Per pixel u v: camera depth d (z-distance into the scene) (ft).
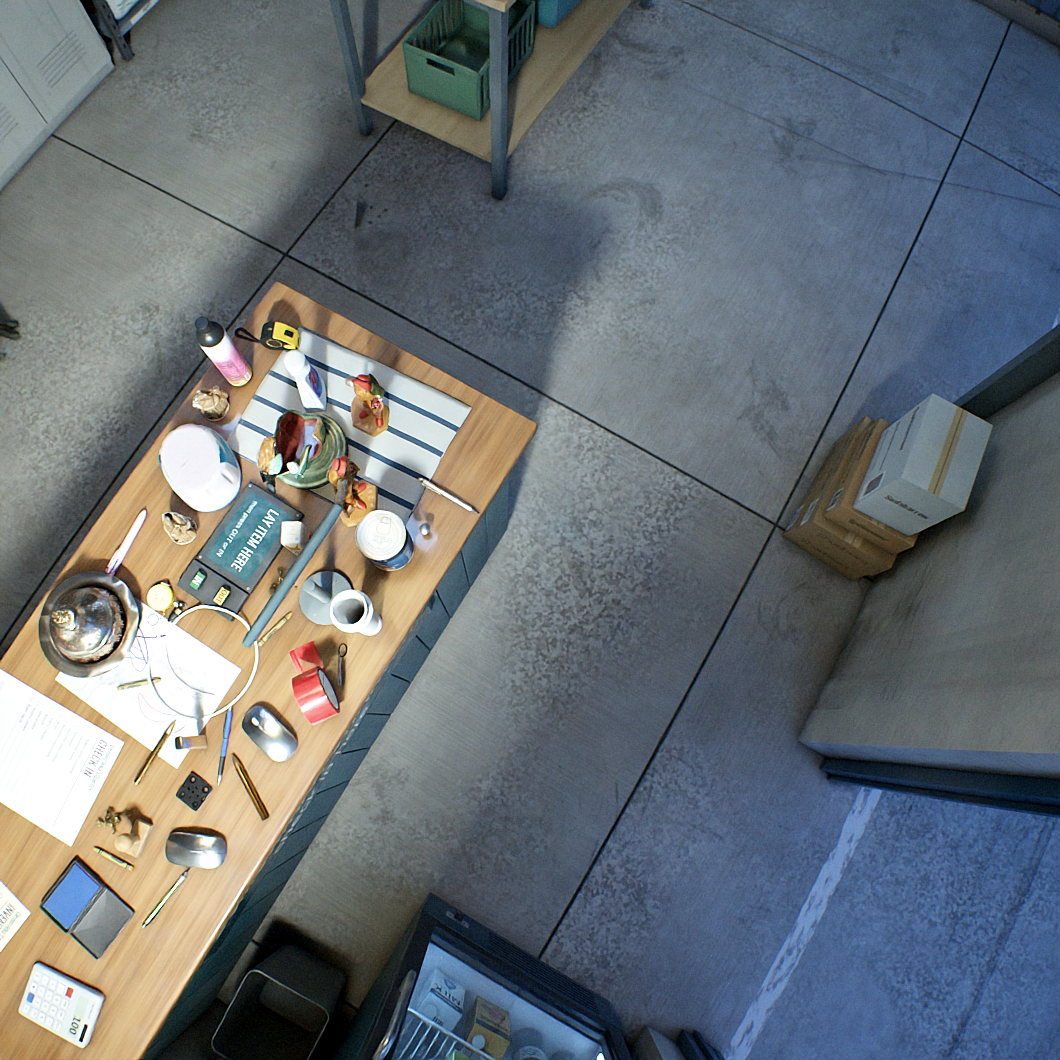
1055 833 7.029
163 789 4.178
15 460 7.949
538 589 7.635
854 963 6.750
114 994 3.891
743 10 9.618
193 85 9.238
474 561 6.607
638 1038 6.575
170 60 9.357
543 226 8.686
